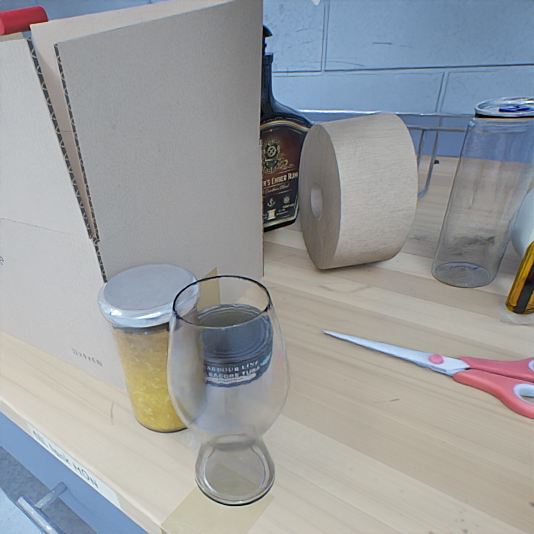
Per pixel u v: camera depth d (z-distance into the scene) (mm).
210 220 405
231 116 378
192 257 402
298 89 848
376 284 477
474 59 656
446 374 364
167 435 358
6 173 321
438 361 363
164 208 352
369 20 715
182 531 292
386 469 306
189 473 327
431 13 660
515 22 607
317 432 338
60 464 419
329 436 334
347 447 324
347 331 424
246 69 370
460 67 671
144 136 309
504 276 455
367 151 410
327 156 433
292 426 346
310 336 426
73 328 398
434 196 619
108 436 366
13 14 712
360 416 344
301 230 598
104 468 342
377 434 329
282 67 845
